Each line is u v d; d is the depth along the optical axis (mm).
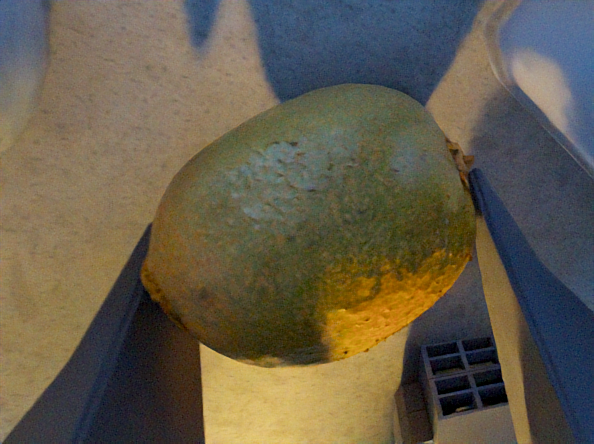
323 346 83
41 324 108
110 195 102
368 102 85
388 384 149
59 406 69
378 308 83
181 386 92
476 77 117
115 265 108
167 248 76
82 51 90
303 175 76
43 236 101
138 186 103
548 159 134
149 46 93
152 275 80
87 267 107
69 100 93
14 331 107
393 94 90
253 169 76
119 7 89
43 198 98
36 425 67
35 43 82
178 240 75
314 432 148
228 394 132
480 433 134
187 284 74
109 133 97
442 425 127
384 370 146
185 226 75
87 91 93
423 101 116
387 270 80
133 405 77
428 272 86
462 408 153
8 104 79
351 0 101
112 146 98
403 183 81
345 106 83
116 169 100
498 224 96
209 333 77
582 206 145
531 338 80
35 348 110
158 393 85
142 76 95
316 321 78
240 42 98
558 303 83
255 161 76
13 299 104
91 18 89
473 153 126
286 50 101
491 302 107
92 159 98
